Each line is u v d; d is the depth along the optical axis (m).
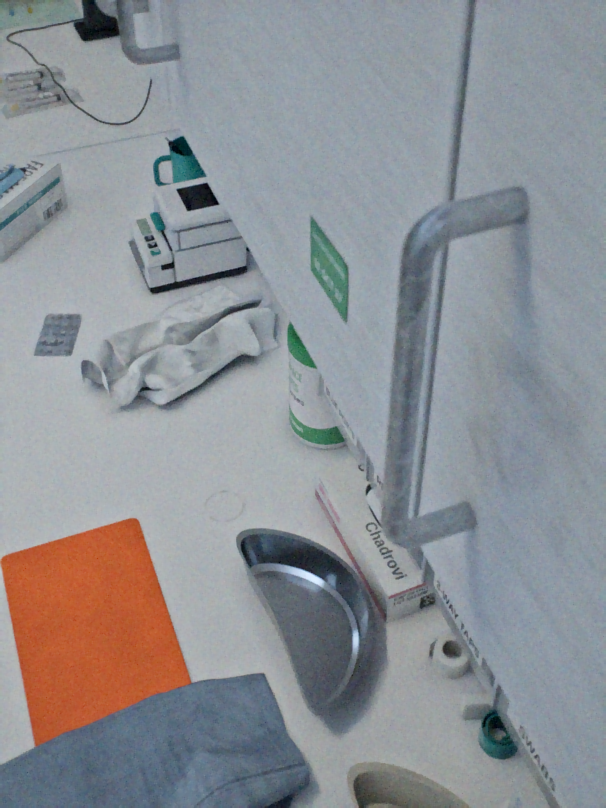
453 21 0.300
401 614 1.185
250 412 1.443
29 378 1.495
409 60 0.334
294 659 1.144
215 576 1.232
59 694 1.112
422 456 0.410
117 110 2.097
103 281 1.670
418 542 0.363
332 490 1.267
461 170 0.317
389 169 0.370
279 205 0.513
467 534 0.379
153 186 1.887
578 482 0.292
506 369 0.319
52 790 1.026
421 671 1.137
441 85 0.317
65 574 1.231
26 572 1.233
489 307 0.320
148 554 1.254
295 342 1.298
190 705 1.099
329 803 1.025
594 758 0.322
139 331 1.480
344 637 1.166
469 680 1.129
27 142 1.999
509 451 0.330
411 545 0.362
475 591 0.384
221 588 1.219
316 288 0.486
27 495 1.327
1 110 2.097
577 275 0.268
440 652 1.126
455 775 1.047
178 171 1.806
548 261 0.280
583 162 0.254
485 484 0.354
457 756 1.063
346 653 1.150
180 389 1.441
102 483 1.343
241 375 1.501
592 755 0.323
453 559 0.398
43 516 1.301
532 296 0.293
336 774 1.048
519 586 0.346
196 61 0.609
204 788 1.000
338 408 1.193
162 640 1.163
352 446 1.394
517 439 0.323
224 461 1.373
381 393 0.433
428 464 0.400
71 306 1.621
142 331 1.485
